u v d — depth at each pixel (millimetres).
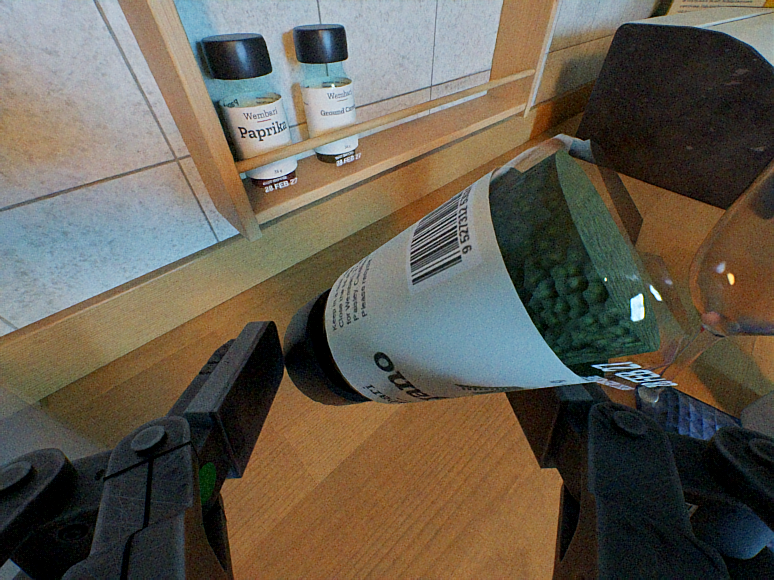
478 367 55
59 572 53
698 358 263
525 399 79
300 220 335
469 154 494
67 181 204
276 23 239
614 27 643
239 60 195
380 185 392
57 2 167
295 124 289
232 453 68
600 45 641
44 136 187
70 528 50
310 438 224
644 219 412
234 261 306
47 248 214
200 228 278
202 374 79
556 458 68
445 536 183
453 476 205
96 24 179
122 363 273
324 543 182
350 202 371
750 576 51
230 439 68
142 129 217
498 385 58
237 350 80
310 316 96
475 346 52
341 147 277
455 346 55
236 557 179
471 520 189
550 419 67
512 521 188
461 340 53
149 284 262
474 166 523
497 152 552
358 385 79
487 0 372
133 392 253
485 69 433
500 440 221
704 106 396
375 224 418
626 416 56
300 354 95
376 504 195
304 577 172
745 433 53
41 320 231
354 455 216
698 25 397
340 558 178
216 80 231
